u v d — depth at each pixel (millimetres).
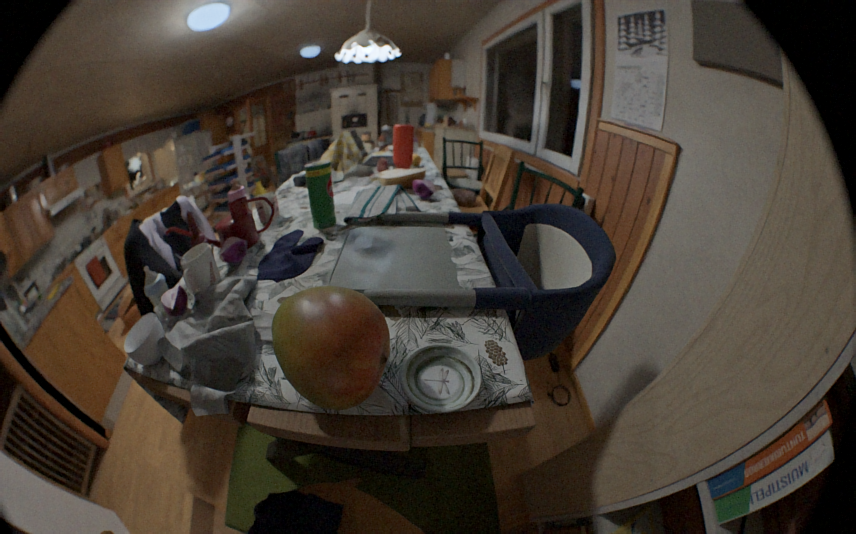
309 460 832
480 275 461
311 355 208
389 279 451
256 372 301
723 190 172
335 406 223
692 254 359
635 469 265
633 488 247
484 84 1639
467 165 2426
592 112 620
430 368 309
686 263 391
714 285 279
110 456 444
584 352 992
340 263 489
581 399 983
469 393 276
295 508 367
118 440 553
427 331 366
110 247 1365
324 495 403
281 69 2356
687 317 400
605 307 850
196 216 850
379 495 748
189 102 1929
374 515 380
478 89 1839
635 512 278
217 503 579
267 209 629
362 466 658
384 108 3865
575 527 388
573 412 966
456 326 372
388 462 722
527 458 835
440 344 319
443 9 982
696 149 215
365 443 253
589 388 944
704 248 303
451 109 2995
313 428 254
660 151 365
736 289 101
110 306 1466
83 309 485
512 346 340
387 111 3878
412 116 4026
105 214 1246
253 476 727
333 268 474
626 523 262
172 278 673
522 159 1415
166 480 551
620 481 294
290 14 790
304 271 472
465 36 1577
